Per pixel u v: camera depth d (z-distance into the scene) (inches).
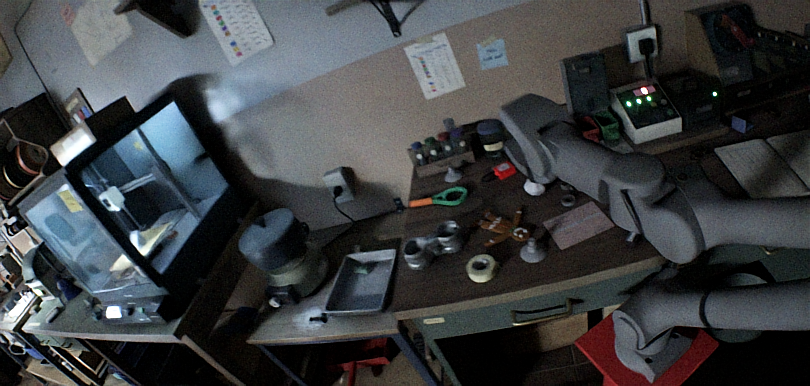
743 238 8.92
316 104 42.96
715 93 26.14
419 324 29.92
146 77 43.09
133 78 43.34
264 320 41.18
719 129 26.40
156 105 38.14
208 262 40.49
